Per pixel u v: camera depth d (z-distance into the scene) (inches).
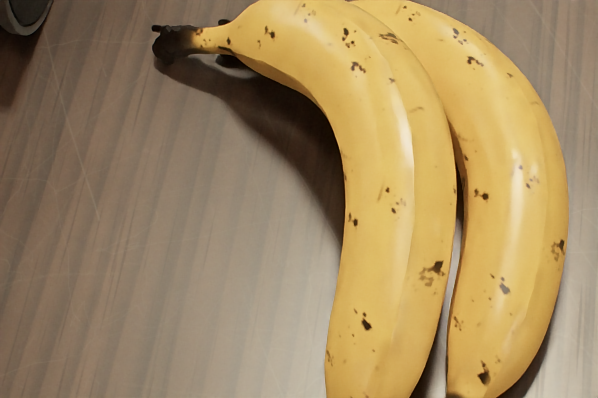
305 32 18.51
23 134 20.03
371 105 17.58
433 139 17.46
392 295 16.81
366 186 17.27
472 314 17.31
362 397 16.97
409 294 16.85
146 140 19.94
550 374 18.07
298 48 18.53
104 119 20.13
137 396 18.02
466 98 18.57
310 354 18.26
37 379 18.16
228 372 18.16
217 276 18.85
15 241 19.17
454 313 17.46
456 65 18.82
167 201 19.44
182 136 19.96
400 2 19.66
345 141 17.75
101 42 20.80
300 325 18.47
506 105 18.36
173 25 20.94
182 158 19.78
